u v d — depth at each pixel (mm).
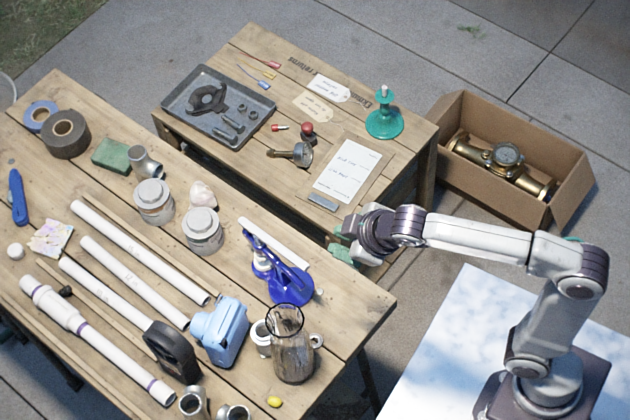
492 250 1163
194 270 1777
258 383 1642
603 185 2704
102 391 1653
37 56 3163
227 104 2378
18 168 1944
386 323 2514
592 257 1161
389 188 2352
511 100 2900
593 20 3088
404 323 2510
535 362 1404
